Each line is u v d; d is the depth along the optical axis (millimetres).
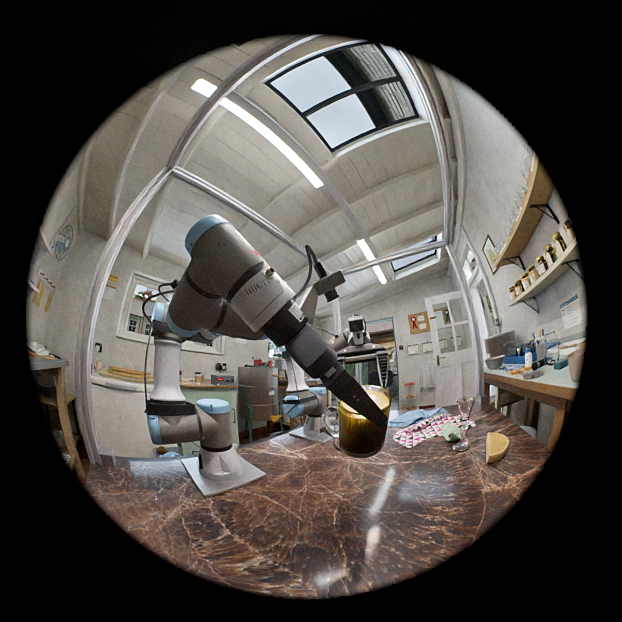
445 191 457
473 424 328
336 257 2146
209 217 146
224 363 1980
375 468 315
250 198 1185
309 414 656
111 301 930
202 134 503
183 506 117
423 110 351
